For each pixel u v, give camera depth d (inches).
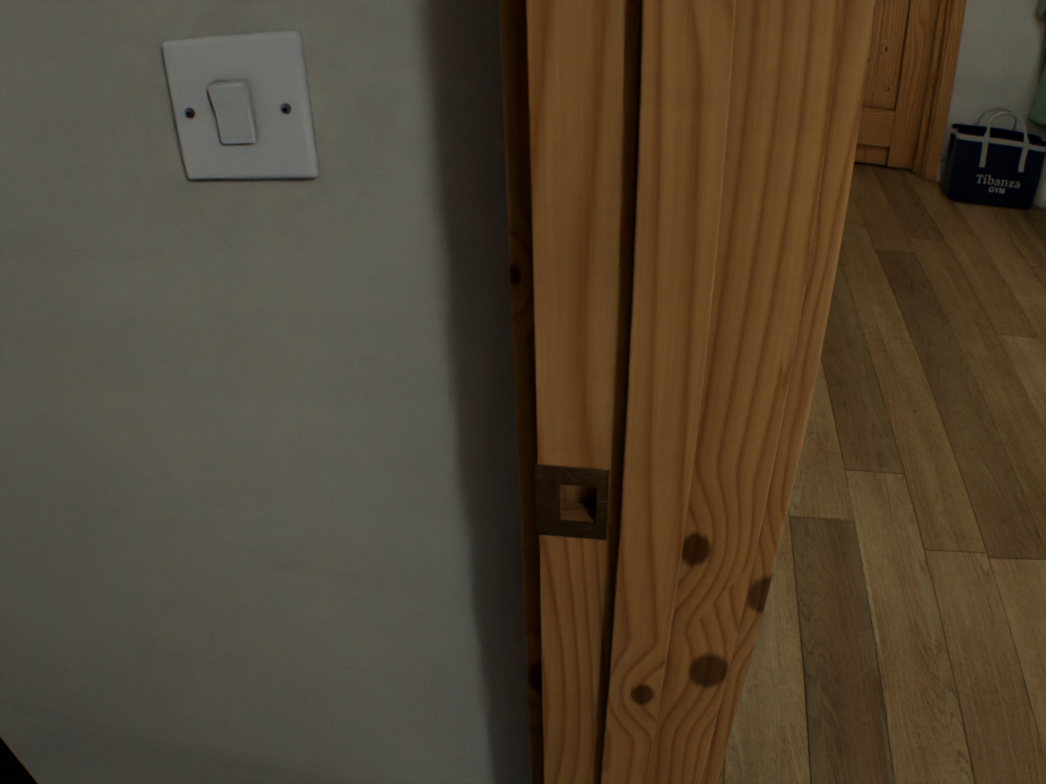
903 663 60.09
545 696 22.21
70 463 26.19
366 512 25.07
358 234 19.68
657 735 23.62
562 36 12.40
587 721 22.64
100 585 30.01
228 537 26.87
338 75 17.45
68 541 28.76
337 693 31.29
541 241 14.51
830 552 69.86
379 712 31.60
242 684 32.20
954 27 121.05
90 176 19.76
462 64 16.95
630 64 12.49
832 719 56.69
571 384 16.15
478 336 20.84
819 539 71.15
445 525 24.86
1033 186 125.13
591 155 13.47
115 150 19.23
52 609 31.82
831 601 65.54
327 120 18.10
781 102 13.00
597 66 12.59
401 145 18.22
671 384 15.28
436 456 23.33
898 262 112.05
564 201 14.01
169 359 22.84
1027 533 70.01
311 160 18.37
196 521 26.69
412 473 23.84
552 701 22.30
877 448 80.55
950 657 60.08
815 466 78.80
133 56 17.73
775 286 14.93
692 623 20.48
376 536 25.62
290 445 23.98
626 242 14.27
